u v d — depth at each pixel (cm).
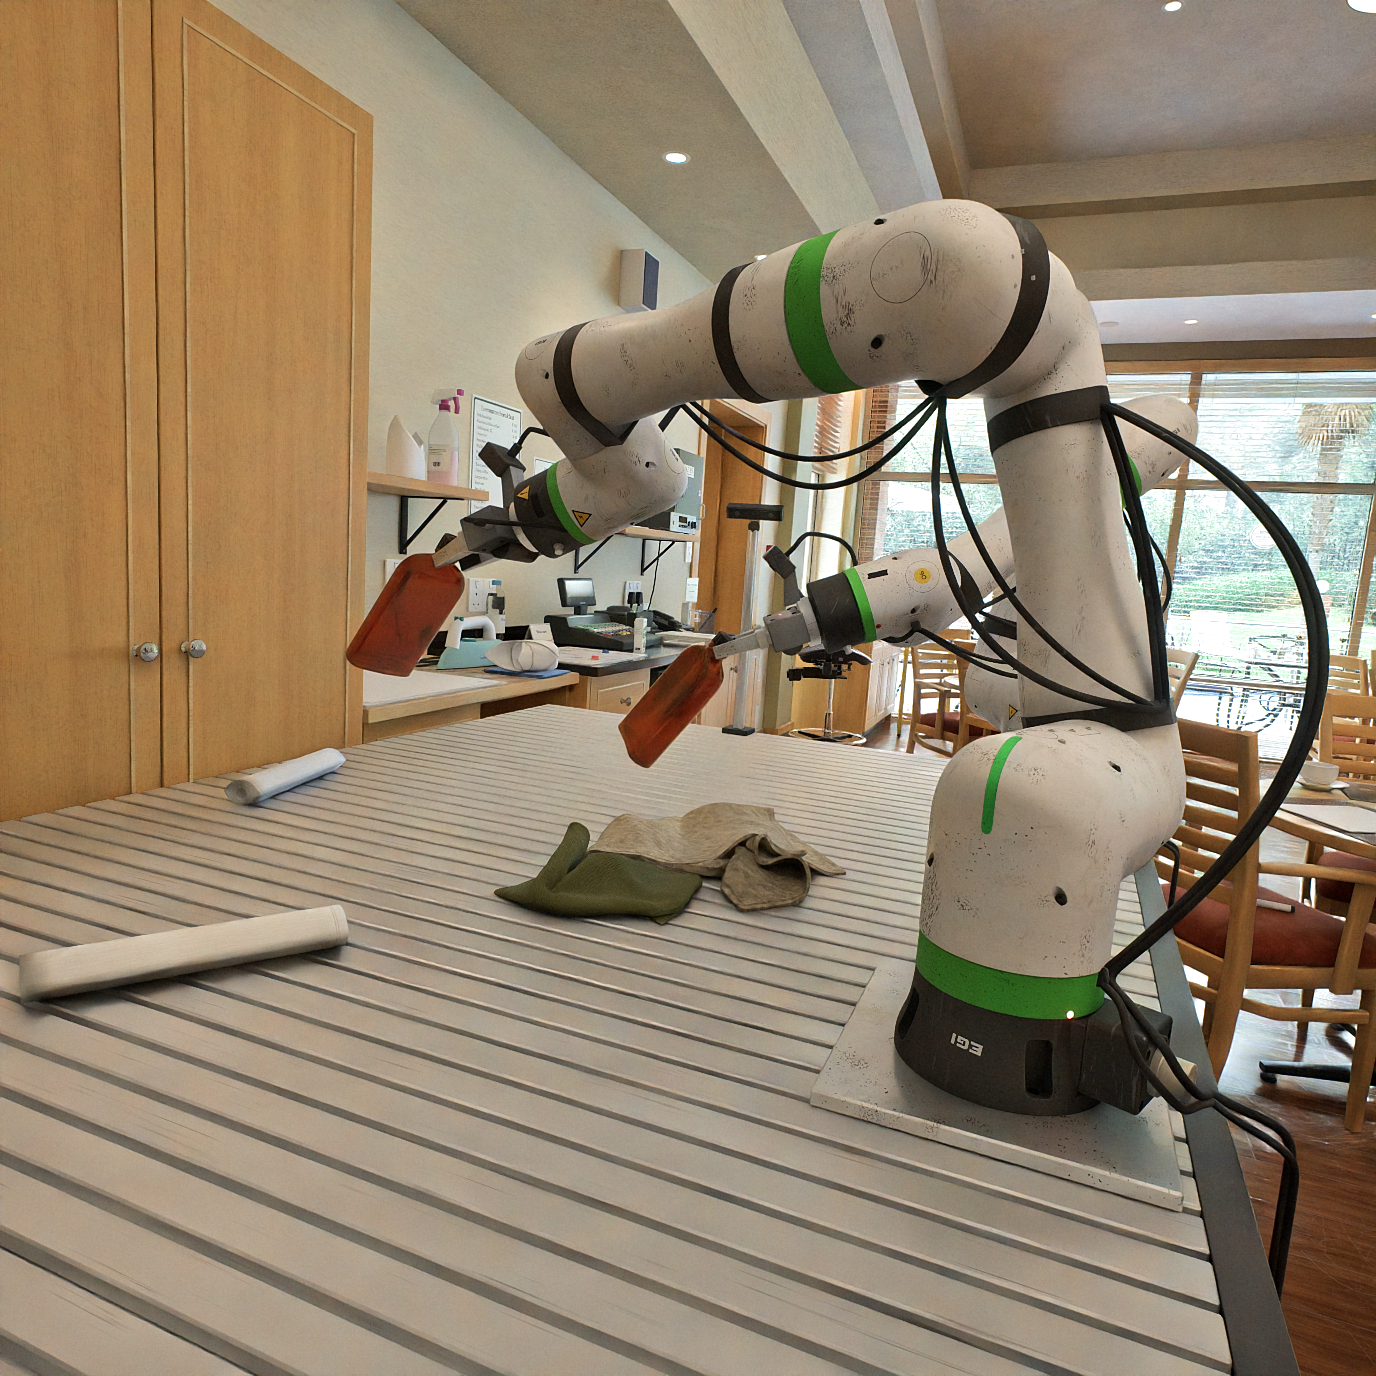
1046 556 81.0
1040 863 63.2
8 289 117.3
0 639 120.9
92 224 126.0
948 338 68.4
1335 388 776.1
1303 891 282.3
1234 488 70.0
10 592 121.4
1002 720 144.1
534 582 346.7
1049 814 62.7
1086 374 80.2
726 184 350.9
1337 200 591.0
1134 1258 53.3
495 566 321.7
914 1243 53.2
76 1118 59.8
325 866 107.5
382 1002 76.7
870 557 842.8
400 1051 70.7
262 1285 47.1
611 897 98.8
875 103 380.6
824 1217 54.8
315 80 158.0
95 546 131.2
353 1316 46.5
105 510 132.0
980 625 69.4
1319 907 270.5
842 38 336.4
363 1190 54.4
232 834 116.7
